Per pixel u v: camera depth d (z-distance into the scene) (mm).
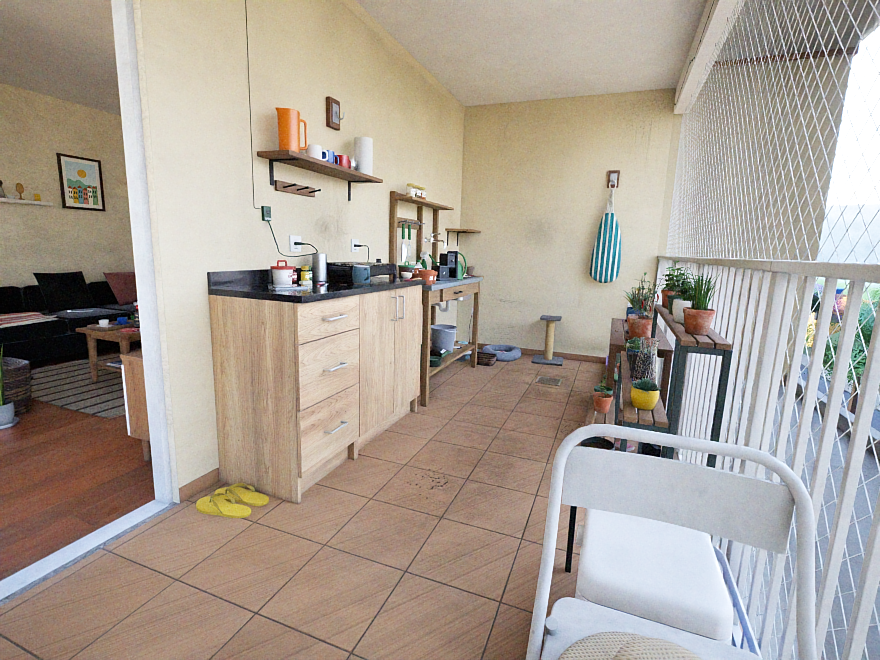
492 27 2921
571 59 3365
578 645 714
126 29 1524
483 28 2939
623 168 4104
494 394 3379
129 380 2083
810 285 936
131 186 1630
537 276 4544
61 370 3600
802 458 903
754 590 1066
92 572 1452
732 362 1447
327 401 1964
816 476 815
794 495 695
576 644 717
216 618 1291
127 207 5069
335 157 2476
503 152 4483
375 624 1290
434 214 4037
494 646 1230
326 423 1973
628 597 926
